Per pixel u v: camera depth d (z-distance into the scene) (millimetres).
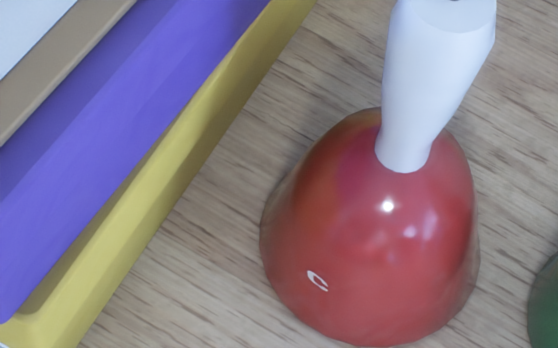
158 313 409
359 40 472
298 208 394
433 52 318
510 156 453
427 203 376
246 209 432
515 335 417
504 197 444
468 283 416
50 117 297
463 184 386
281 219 406
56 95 301
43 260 336
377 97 460
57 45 304
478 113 461
